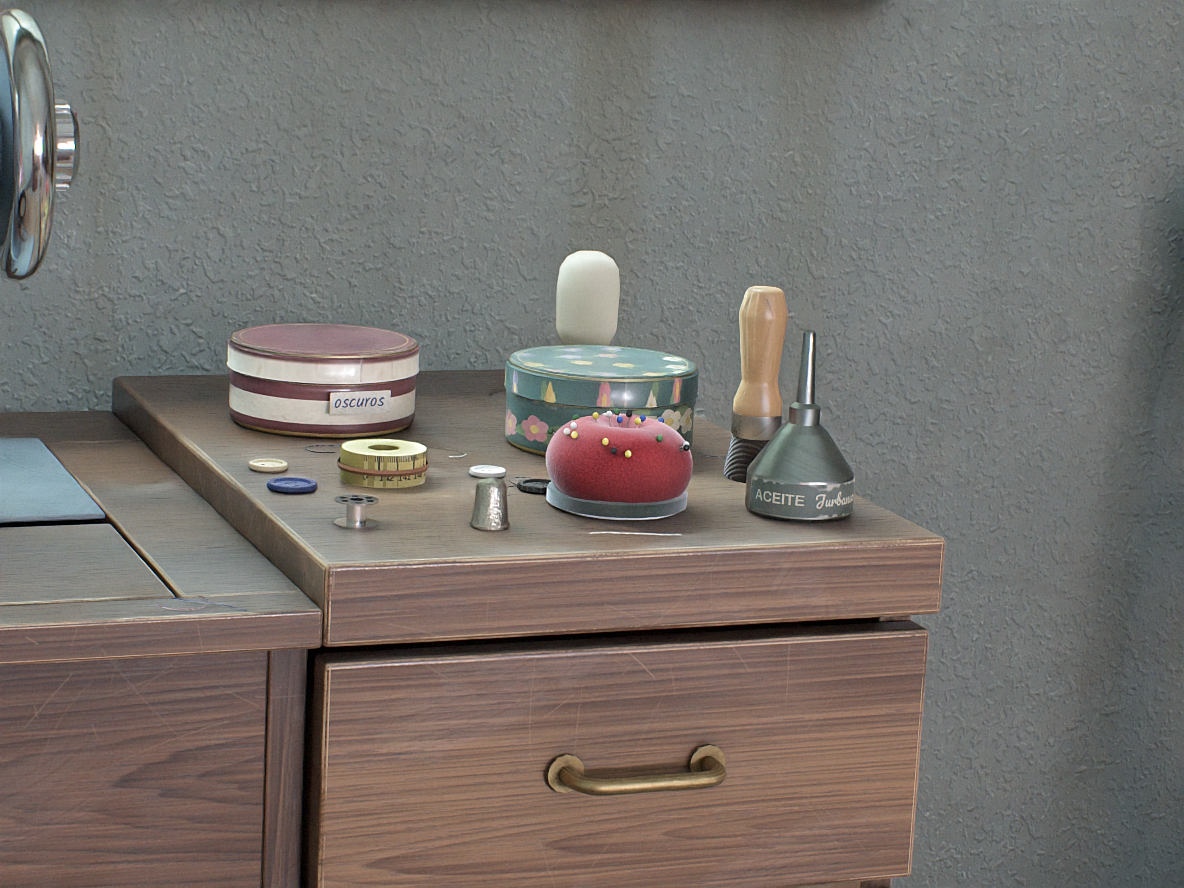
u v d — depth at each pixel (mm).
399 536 1294
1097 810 2028
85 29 1657
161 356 1713
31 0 1643
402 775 1272
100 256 1687
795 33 1821
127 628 1210
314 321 1744
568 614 1284
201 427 1513
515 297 1788
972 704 1972
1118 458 1974
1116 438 1970
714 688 1321
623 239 1807
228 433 1501
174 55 1679
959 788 1982
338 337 1542
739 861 1344
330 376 1491
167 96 1683
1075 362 1946
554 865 1309
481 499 1314
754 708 1331
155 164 1688
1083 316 1941
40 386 1690
